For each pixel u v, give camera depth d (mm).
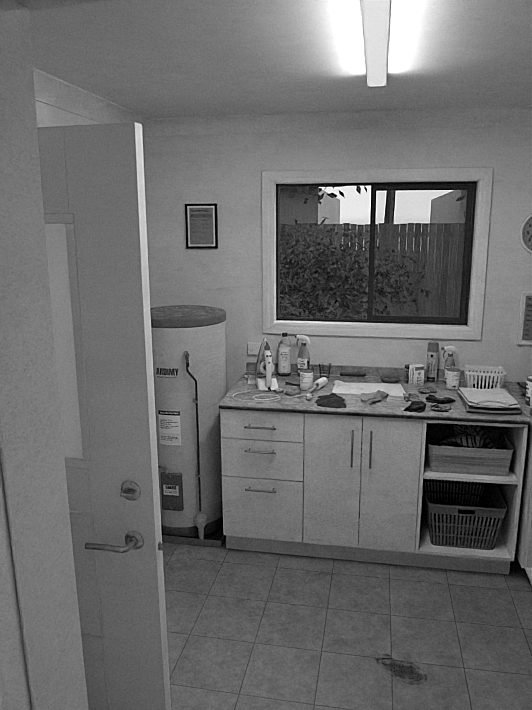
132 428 1454
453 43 1989
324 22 1781
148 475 1473
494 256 3324
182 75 2423
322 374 3636
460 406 2997
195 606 2844
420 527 3301
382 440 2977
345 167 3370
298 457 3082
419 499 3008
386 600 2879
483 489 3495
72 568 737
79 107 2769
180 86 2621
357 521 3099
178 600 2890
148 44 1991
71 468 1519
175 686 2343
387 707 2232
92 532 1543
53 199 1369
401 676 2387
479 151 3220
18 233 601
